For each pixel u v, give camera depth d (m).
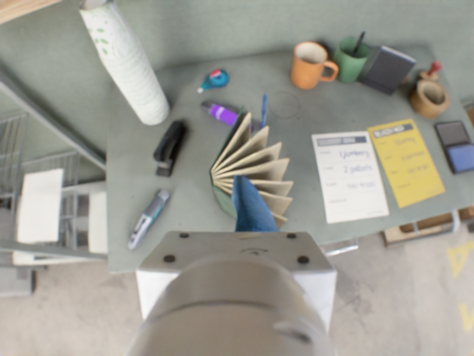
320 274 0.116
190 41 0.628
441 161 0.585
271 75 0.679
